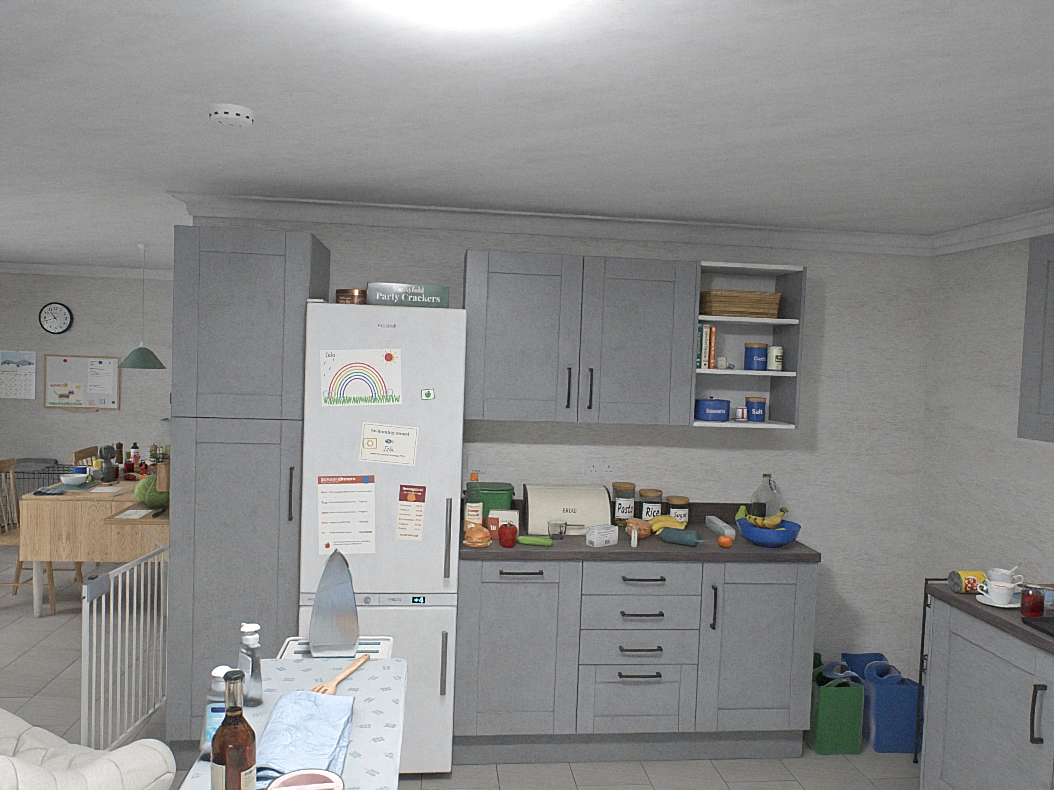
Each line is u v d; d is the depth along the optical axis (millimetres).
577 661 3309
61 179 3348
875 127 2207
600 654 3319
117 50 1839
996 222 3450
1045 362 2839
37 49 1851
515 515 3400
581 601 3302
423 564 3130
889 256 3989
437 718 3166
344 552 3092
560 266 3481
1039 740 2407
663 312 3554
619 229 3808
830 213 3459
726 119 2186
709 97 2010
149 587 3539
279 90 2081
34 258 6708
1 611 4998
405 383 3087
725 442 3941
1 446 7230
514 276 3471
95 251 6008
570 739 3387
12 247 5949
